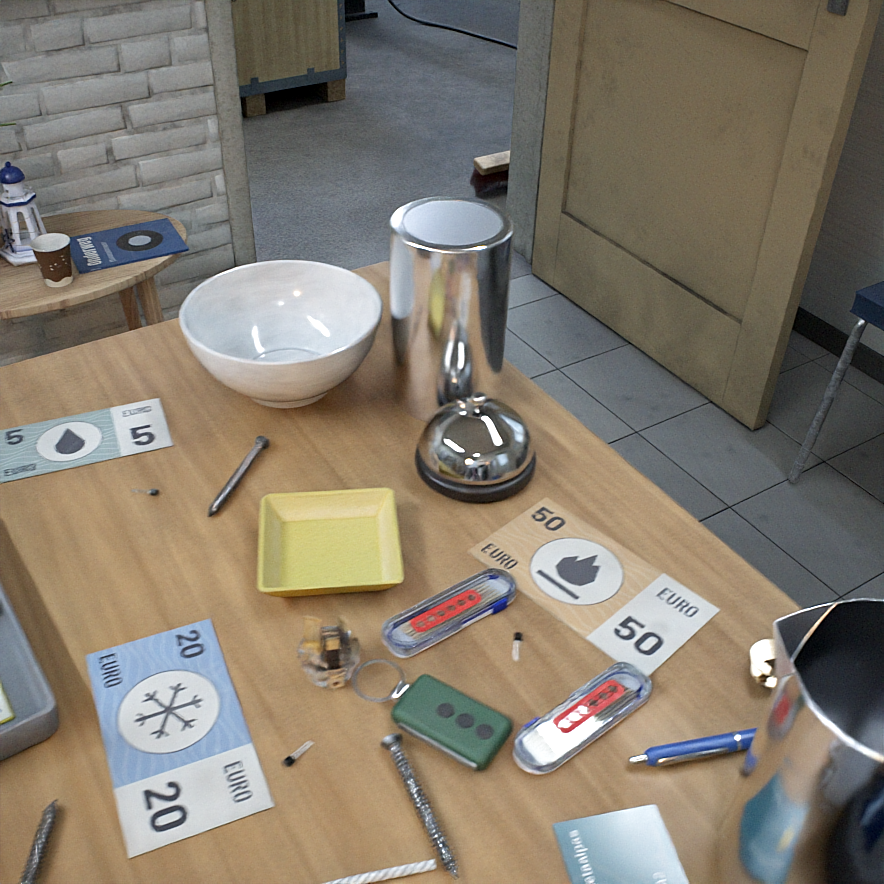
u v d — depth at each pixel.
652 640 0.572
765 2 1.877
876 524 2.057
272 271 0.786
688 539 0.641
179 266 2.254
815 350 2.583
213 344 0.756
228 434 0.718
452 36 4.721
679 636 0.575
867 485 2.155
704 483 2.149
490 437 0.651
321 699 0.537
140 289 1.884
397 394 0.742
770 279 2.095
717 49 2.033
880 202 2.310
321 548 0.621
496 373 0.727
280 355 0.787
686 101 2.154
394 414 0.741
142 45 1.939
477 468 0.649
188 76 2.023
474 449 0.648
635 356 2.541
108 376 0.773
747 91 2.002
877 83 2.215
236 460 0.695
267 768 0.502
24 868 0.451
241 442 0.711
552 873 0.461
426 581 0.607
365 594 0.598
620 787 0.497
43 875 0.454
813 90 1.850
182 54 1.991
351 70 4.290
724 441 2.268
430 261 0.648
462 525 0.648
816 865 0.394
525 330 2.629
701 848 0.472
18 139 1.912
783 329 2.121
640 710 0.535
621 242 2.499
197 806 0.483
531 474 0.676
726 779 0.502
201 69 2.029
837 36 1.768
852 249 2.421
